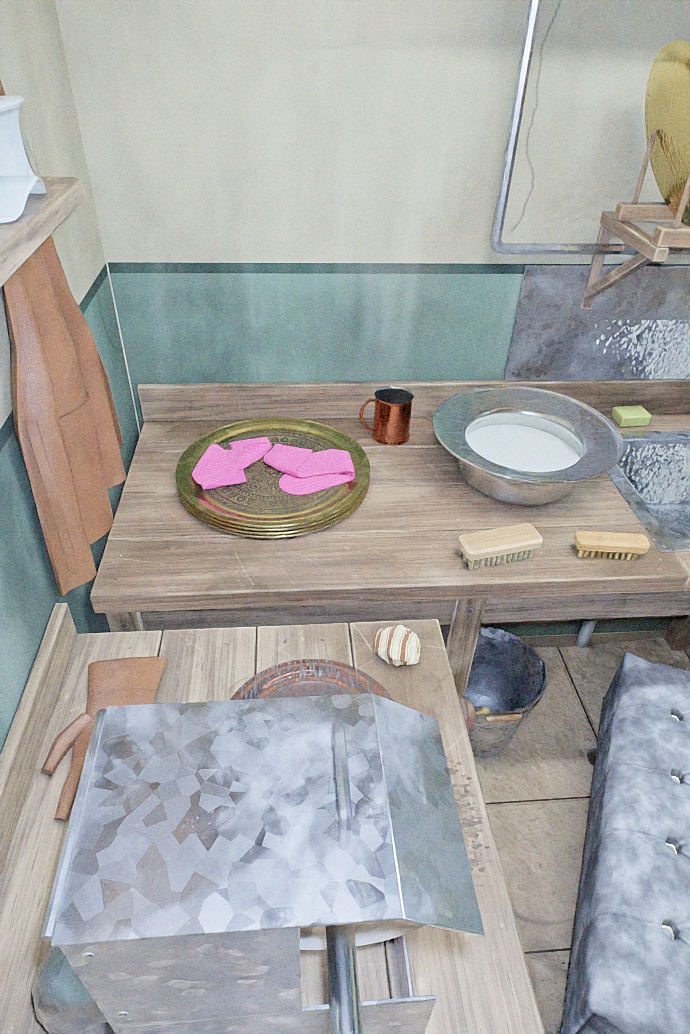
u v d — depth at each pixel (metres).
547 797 1.763
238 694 0.950
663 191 1.274
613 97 1.233
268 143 1.234
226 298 1.409
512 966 0.700
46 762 0.847
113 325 1.385
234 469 1.330
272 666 0.989
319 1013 0.488
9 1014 0.655
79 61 1.134
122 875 0.395
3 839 0.763
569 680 2.068
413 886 0.401
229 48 1.139
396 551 1.218
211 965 0.410
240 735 0.472
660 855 1.218
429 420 1.599
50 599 0.984
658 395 1.625
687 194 1.116
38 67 0.998
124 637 1.038
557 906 1.548
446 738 0.913
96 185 1.255
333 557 1.200
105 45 1.123
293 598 1.145
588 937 1.156
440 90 1.203
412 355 1.526
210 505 1.256
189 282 1.381
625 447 1.561
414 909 0.390
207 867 0.400
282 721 0.482
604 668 2.107
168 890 0.389
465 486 1.387
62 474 0.913
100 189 1.259
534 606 1.245
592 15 1.152
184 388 1.510
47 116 1.030
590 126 1.260
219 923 0.376
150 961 0.398
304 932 0.546
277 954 0.408
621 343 1.540
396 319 1.469
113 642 1.030
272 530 1.212
